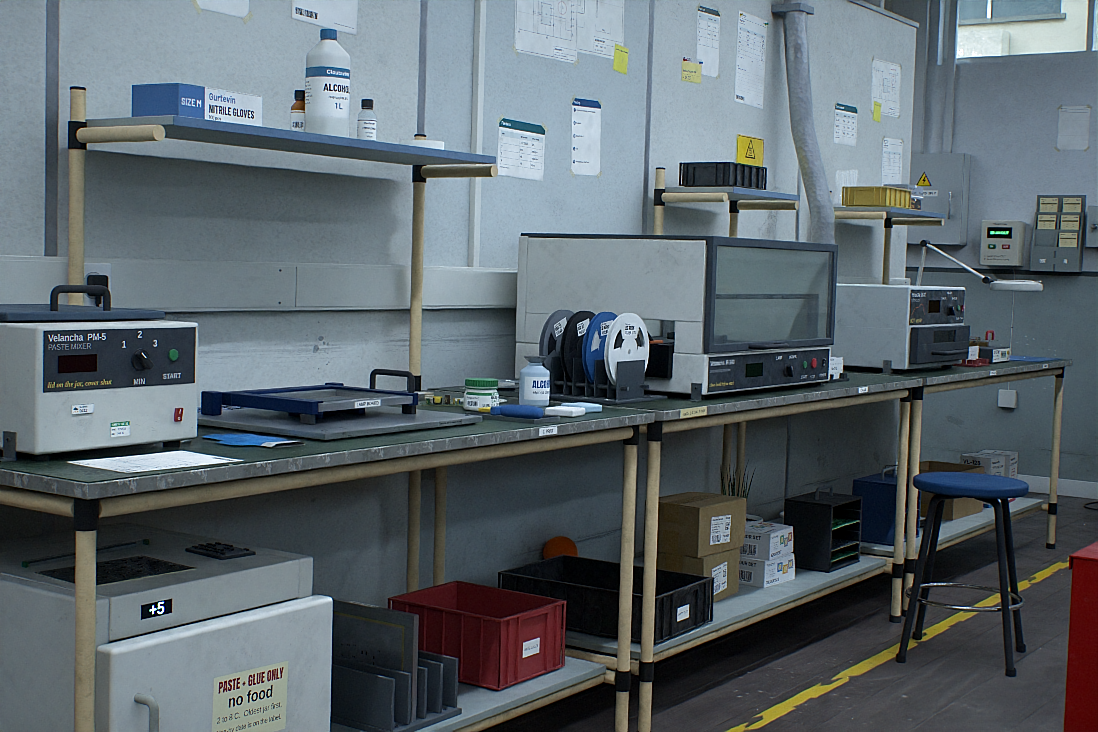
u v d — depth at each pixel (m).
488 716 2.934
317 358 3.394
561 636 3.525
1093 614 2.702
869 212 5.349
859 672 4.009
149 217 2.974
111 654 2.130
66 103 2.796
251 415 2.773
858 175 5.826
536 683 3.123
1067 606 4.901
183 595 2.292
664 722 3.519
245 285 3.157
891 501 4.823
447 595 3.360
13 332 2.196
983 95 7.584
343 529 3.502
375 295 3.498
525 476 4.098
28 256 2.717
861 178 5.852
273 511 3.310
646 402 3.463
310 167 3.338
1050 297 7.431
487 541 3.973
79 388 2.230
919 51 7.721
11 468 2.125
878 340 4.736
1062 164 7.375
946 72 7.687
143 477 2.098
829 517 4.353
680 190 4.446
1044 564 5.610
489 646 3.062
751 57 5.030
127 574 2.331
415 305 3.554
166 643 2.207
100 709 2.146
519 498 4.082
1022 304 7.511
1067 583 5.272
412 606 3.175
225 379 3.168
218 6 3.085
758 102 5.092
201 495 2.224
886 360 4.721
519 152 3.980
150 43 2.949
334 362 3.442
